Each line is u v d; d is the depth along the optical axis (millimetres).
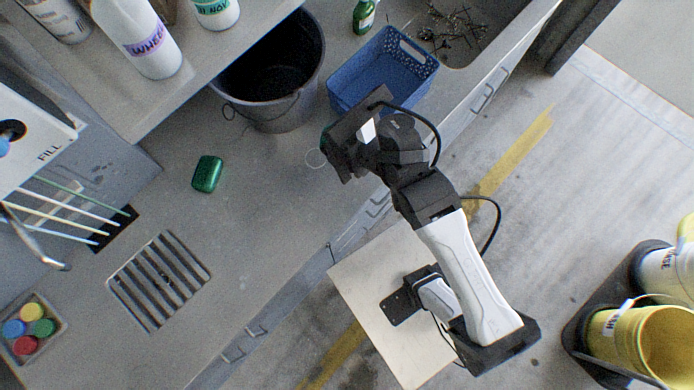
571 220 1919
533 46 2181
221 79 972
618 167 1997
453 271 508
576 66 2169
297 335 1777
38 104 560
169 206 1021
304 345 1764
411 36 1456
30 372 909
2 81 501
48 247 914
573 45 1921
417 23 1481
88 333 932
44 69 764
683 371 1411
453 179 1986
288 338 1773
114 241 996
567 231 1904
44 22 529
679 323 1443
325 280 1846
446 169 2002
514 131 2060
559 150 2026
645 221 1914
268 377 1727
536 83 2141
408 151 511
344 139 557
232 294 955
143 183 1020
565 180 1979
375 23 1181
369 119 570
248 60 1074
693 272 1428
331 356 1750
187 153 1064
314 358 1748
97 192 912
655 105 2096
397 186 553
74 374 907
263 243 991
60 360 915
